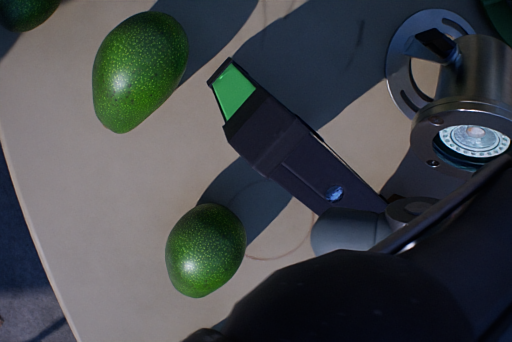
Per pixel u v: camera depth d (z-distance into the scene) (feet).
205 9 0.942
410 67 1.061
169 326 1.240
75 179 1.039
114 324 1.212
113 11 0.910
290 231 1.179
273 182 1.120
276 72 1.020
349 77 1.049
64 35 0.910
